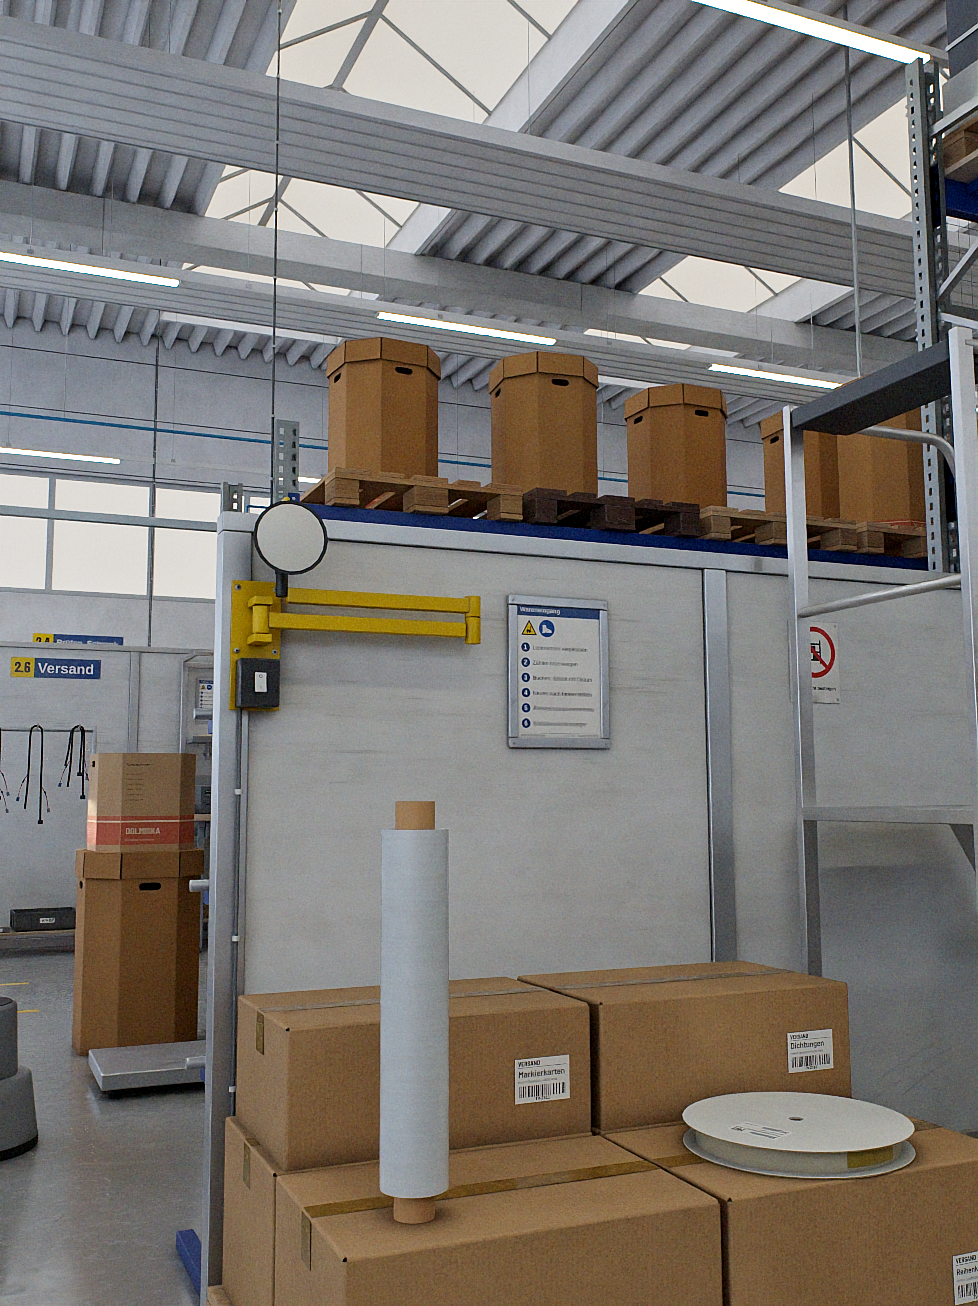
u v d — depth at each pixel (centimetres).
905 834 307.2
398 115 733.7
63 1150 361.1
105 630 1296.9
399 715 257.7
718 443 632.7
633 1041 221.1
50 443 1295.4
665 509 535.0
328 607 254.2
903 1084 298.6
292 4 761.4
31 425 1289.8
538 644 271.7
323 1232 167.5
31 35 652.6
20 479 1284.3
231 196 1149.1
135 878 496.3
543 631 272.6
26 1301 253.6
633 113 913.9
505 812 264.9
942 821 242.0
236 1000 235.8
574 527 576.5
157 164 984.6
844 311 1260.6
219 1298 219.3
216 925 237.3
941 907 309.2
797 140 927.2
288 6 763.3
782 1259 183.0
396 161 780.8
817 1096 223.4
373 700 255.8
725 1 568.8
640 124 917.5
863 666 307.7
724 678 289.7
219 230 1045.8
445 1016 174.6
